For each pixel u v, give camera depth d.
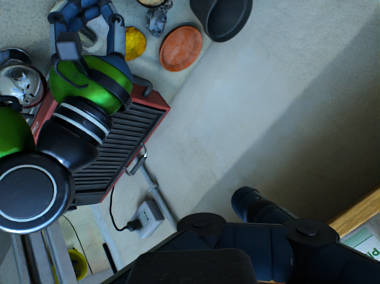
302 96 0.569
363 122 0.494
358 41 0.508
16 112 0.253
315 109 0.550
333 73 0.533
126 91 0.280
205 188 0.720
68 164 0.240
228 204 0.670
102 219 1.046
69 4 0.296
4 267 1.743
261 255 0.077
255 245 0.079
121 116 0.613
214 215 0.094
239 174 0.655
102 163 0.704
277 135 0.599
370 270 0.062
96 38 0.510
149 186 0.831
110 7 0.316
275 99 0.608
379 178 0.472
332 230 0.079
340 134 0.517
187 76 0.768
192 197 0.748
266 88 0.624
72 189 0.257
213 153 0.711
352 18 0.517
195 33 0.652
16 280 1.588
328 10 0.547
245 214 0.134
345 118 0.513
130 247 0.911
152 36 0.604
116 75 0.280
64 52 0.217
